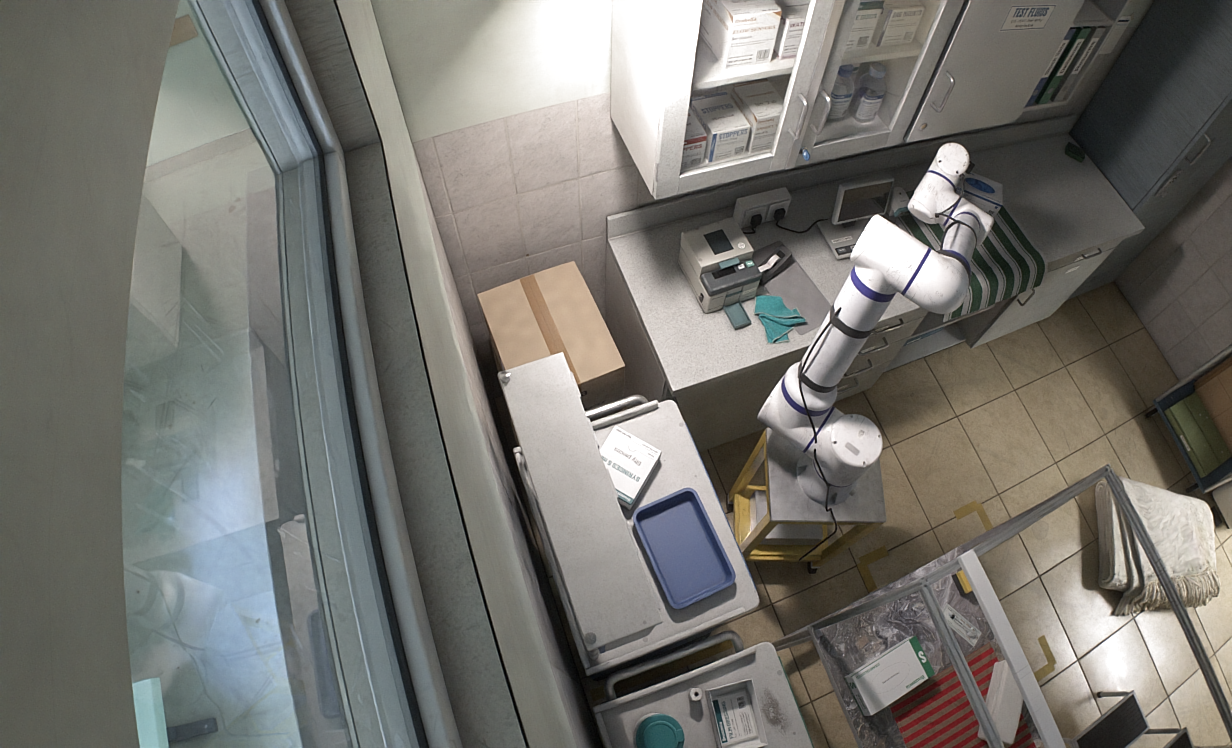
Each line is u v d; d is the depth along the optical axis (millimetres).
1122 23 2031
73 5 96
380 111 829
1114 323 3161
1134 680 2276
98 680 68
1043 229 2284
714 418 2401
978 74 1554
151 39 133
